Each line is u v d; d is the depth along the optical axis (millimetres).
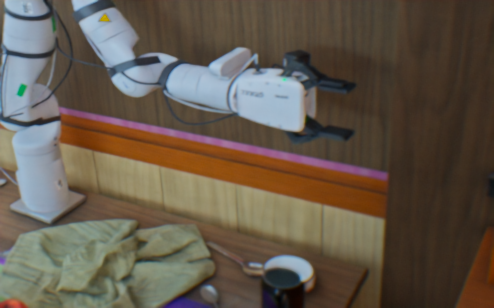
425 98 1053
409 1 1001
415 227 1163
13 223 1483
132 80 1143
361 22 1109
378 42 1108
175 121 1416
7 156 1763
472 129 1035
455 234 1128
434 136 1072
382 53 1113
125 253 1266
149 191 1536
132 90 1158
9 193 1601
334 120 1215
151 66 1167
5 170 1706
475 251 1122
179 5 1284
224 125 1352
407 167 1121
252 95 1050
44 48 1285
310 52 1181
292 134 1062
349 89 967
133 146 1500
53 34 1286
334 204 1283
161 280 1248
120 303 1164
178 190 1486
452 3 970
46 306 1201
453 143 1061
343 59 1154
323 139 1245
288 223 1362
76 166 1634
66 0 1430
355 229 1282
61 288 1233
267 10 1190
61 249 1377
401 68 1052
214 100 1083
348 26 1124
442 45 1003
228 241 1360
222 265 1293
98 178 1610
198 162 1419
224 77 1070
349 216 1276
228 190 1409
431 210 1132
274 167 1332
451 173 1084
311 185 1292
